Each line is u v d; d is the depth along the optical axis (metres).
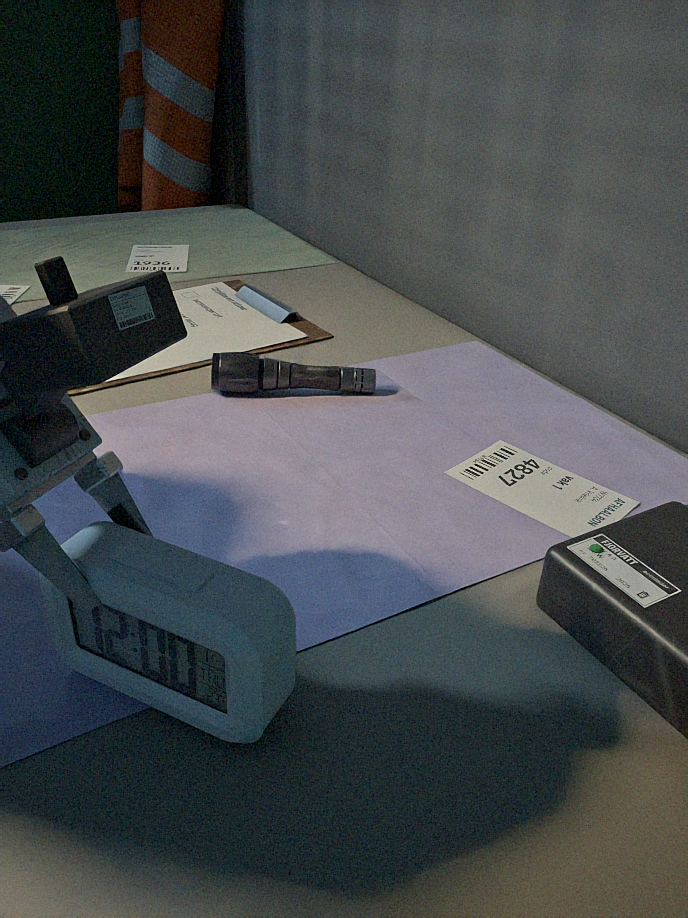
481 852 0.342
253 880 0.327
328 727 0.397
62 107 1.566
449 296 0.912
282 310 0.885
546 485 0.606
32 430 0.355
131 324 0.318
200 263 1.067
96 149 1.635
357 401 0.720
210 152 1.456
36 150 1.579
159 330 0.334
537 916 0.319
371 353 0.822
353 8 0.948
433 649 0.449
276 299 0.912
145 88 1.322
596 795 0.370
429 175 0.893
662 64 0.605
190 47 1.256
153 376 0.745
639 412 0.704
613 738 0.399
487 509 0.575
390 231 0.989
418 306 0.956
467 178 0.836
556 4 0.680
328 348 0.829
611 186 0.674
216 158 1.438
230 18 1.251
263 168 1.272
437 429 0.678
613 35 0.637
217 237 1.185
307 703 0.410
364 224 1.040
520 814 0.359
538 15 0.701
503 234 0.807
